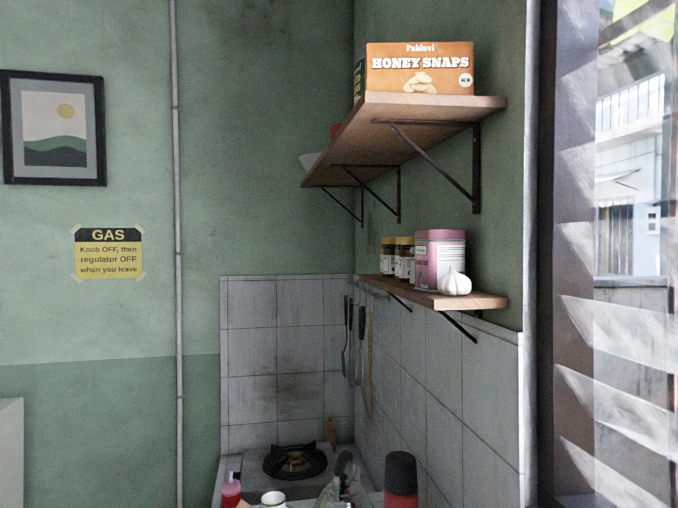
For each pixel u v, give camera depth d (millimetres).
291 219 1916
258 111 1883
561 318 674
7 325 1744
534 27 698
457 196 935
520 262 713
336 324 1952
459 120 823
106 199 1791
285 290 1911
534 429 715
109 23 1780
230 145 1866
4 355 1745
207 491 1884
